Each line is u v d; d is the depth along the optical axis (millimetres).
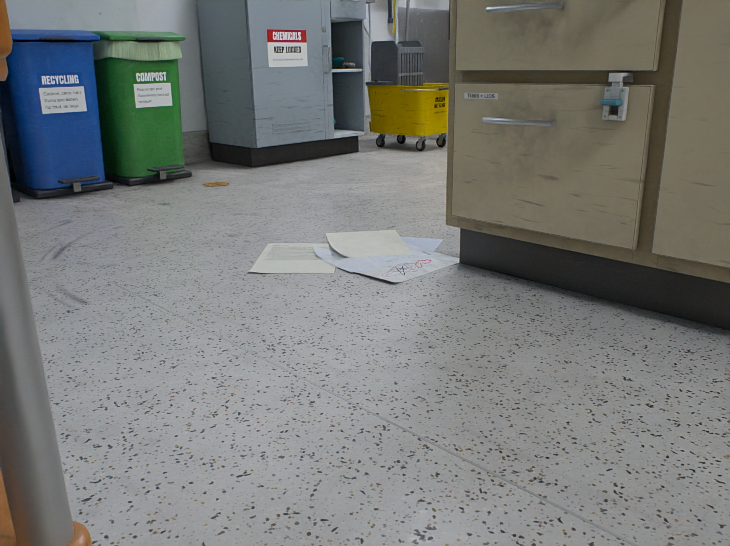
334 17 3372
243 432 948
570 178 1350
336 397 1041
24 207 2465
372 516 769
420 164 3296
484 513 771
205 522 764
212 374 1125
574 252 1464
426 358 1171
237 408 1013
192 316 1382
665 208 1226
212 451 903
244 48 3099
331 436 934
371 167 3231
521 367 1131
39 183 2621
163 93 2861
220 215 2282
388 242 1905
